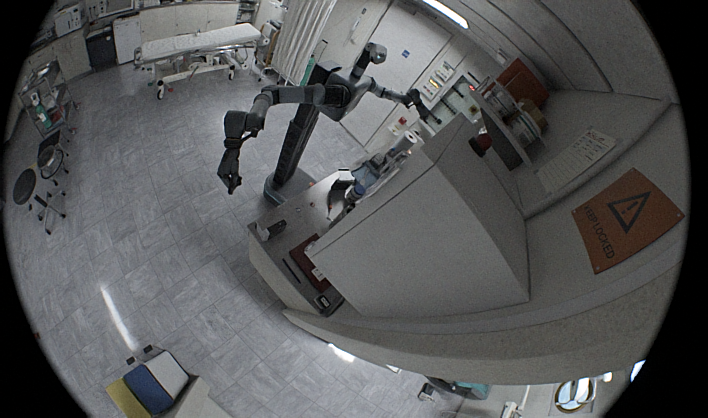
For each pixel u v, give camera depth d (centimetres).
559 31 21.7
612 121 14.9
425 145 21.0
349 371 125.0
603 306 5.6
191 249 125.0
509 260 17.9
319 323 64.5
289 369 108.7
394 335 32.0
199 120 188.2
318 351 127.2
